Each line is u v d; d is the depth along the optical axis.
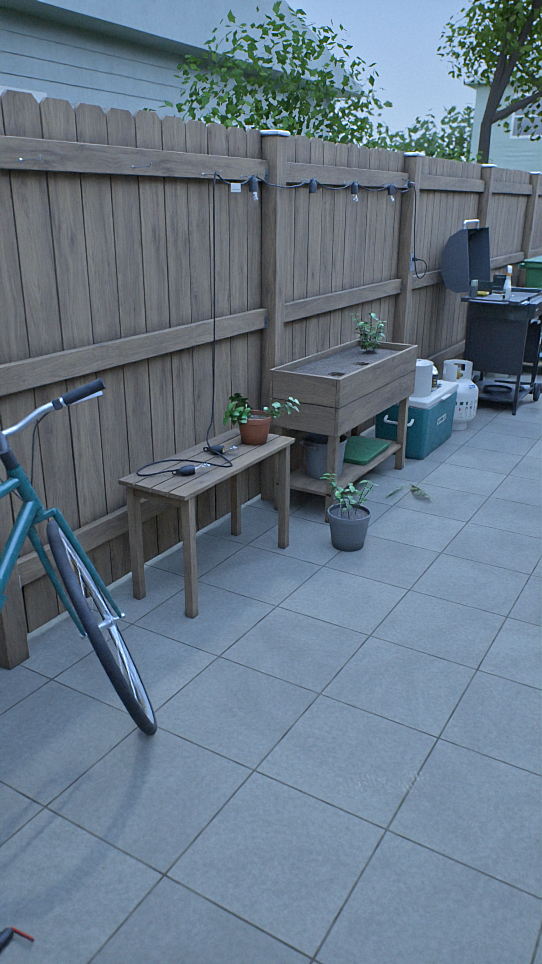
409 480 4.207
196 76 5.093
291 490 4.047
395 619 2.807
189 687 2.405
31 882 1.715
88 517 2.792
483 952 1.564
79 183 2.443
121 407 2.836
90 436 2.717
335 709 2.307
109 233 2.605
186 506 2.635
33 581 2.610
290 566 3.206
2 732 2.196
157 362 2.969
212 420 3.114
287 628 2.742
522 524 3.645
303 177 3.595
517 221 7.415
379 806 1.939
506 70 11.417
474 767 2.076
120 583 3.052
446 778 2.035
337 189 3.786
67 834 1.845
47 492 2.588
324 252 4.015
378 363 3.690
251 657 2.566
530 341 5.800
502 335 5.380
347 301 4.287
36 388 2.455
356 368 3.725
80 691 2.381
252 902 1.671
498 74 11.458
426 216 5.226
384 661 2.550
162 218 2.830
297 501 3.900
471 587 3.045
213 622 2.777
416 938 1.593
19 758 2.094
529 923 1.628
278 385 3.518
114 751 2.124
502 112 11.944
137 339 2.780
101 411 2.744
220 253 3.194
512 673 2.491
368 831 1.862
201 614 2.829
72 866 1.757
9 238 2.248
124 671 2.484
